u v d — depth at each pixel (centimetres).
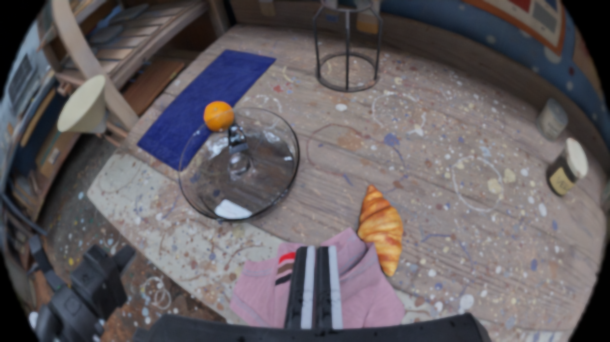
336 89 52.6
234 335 5.9
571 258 27.8
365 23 51.4
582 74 27.9
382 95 51.3
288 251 34.0
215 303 35.0
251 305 34.3
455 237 35.7
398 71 54.6
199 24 82.9
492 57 45.0
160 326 5.9
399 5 53.0
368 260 23.3
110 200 46.3
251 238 39.6
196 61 65.9
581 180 34.8
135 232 42.0
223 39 70.0
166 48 105.1
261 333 6.0
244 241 39.5
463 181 40.0
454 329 5.5
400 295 32.9
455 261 34.0
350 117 49.1
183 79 62.4
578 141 39.8
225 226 41.0
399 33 54.4
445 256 34.6
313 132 48.2
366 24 51.5
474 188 39.1
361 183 42.2
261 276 36.2
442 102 49.0
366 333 5.9
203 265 38.1
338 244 36.0
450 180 40.5
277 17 66.6
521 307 27.5
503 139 43.4
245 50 64.9
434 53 53.9
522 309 27.3
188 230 41.3
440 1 46.1
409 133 45.9
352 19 57.3
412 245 36.2
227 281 36.6
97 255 24.9
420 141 44.8
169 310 112.8
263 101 53.8
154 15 66.5
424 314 31.0
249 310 33.9
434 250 35.3
